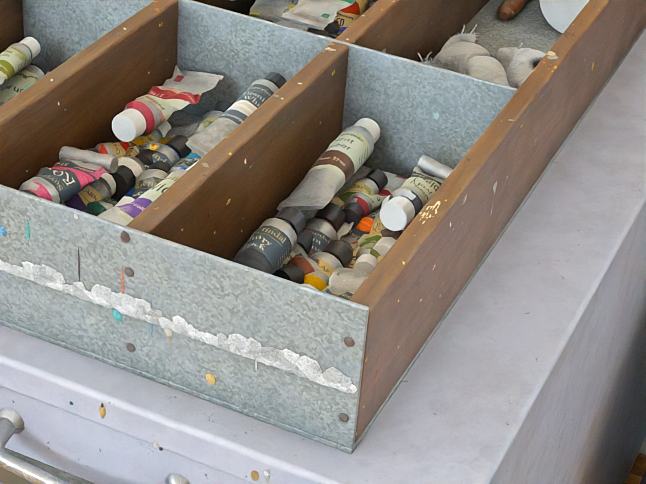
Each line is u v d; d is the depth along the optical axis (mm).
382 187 990
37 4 1102
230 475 815
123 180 940
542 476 1007
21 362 842
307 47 1015
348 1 1060
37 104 909
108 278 810
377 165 1039
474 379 858
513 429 824
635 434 1600
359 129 983
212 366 809
